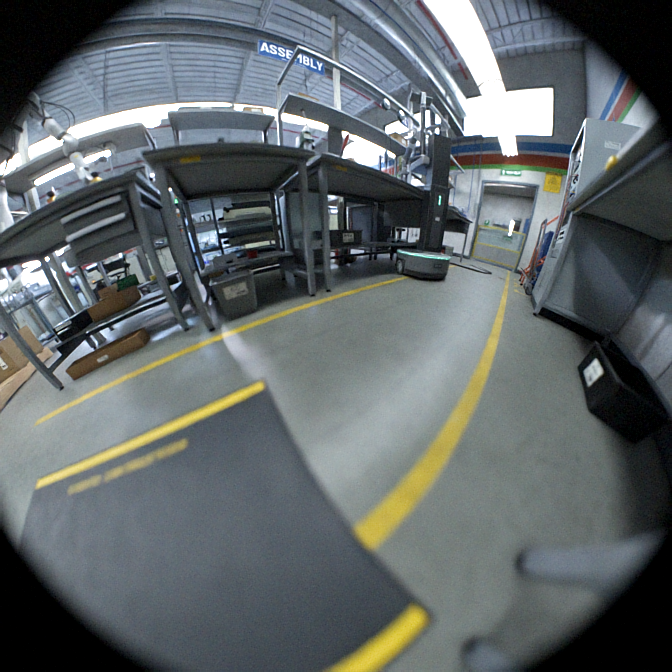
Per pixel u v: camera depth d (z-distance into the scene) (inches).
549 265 30.40
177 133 17.72
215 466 10.48
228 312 32.67
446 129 65.99
